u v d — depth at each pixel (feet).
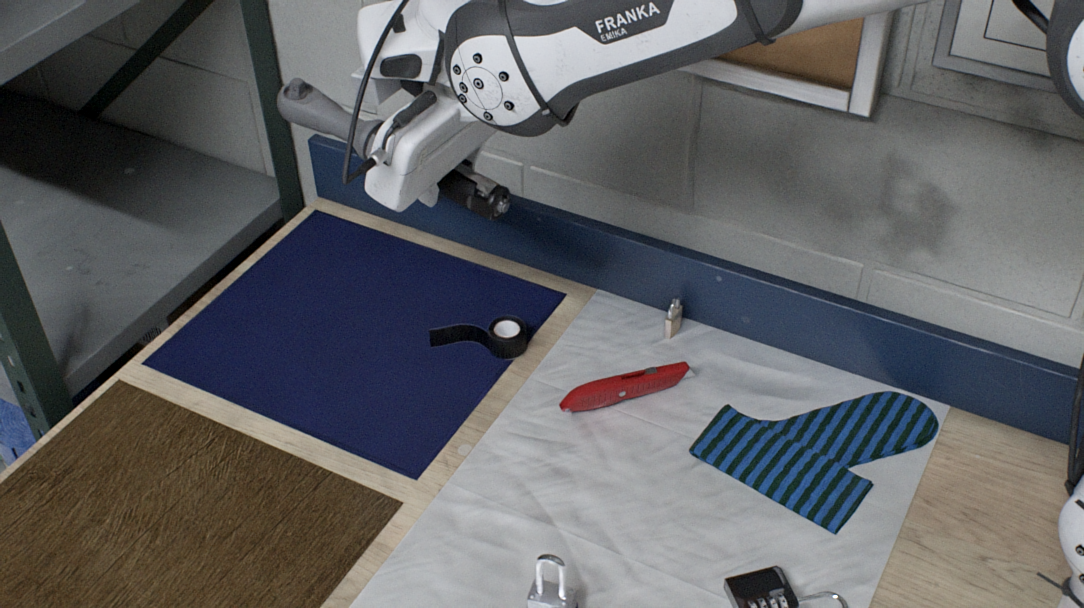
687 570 3.712
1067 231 3.684
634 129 4.262
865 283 4.187
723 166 4.168
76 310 4.692
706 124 4.098
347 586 3.696
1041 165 3.597
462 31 2.590
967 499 3.906
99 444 4.154
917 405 4.200
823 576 3.686
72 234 5.059
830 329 4.271
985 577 3.677
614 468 4.028
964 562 3.720
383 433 4.167
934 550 3.757
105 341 4.554
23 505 3.956
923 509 3.879
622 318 4.592
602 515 3.879
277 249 4.951
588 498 3.933
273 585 3.700
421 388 4.329
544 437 4.139
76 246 4.997
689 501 3.916
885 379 4.285
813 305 4.244
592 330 4.544
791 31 2.339
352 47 4.693
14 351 4.158
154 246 4.987
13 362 4.214
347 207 5.167
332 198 5.183
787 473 3.960
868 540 3.785
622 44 2.426
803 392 4.278
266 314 4.648
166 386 4.366
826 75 3.712
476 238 4.889
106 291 4.775
